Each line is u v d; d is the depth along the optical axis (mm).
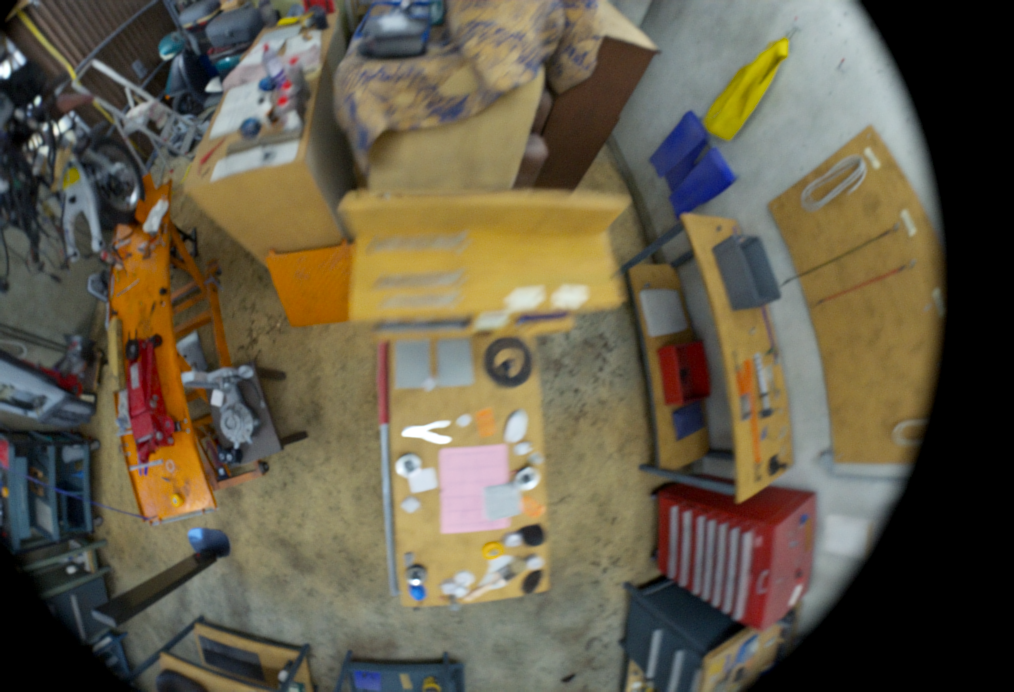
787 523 565
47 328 1244
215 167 1006
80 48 1109
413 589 664
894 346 377
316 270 1654
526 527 782
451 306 496
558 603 1227
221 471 1403
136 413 959
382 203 460
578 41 877
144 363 1086
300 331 1837
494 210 494
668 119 1706
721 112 1132
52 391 556
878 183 416
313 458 1559
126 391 1102
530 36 753
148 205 1532
